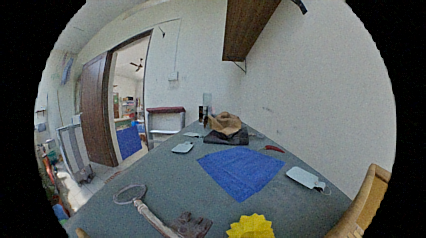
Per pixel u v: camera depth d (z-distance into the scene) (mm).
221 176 155
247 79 724
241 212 90
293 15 127
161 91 967
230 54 675
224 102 985
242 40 473
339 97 96
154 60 887
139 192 96
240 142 292
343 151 89
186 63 903
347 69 60
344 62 60
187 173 164
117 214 56
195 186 134
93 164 1041
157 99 985
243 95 870
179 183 137
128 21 682
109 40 736
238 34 418
